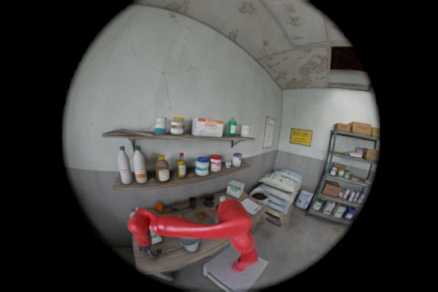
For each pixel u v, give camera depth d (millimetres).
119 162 359
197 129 666
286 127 2062
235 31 744
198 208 781
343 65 920
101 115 333
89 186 231
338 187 752
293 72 1261
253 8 374
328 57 519
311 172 1479
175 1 272
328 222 624
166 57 556
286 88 1964
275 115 1908
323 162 1286
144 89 520
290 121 1977
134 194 519
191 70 716
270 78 1643
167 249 288
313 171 1445
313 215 992
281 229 948
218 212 230
